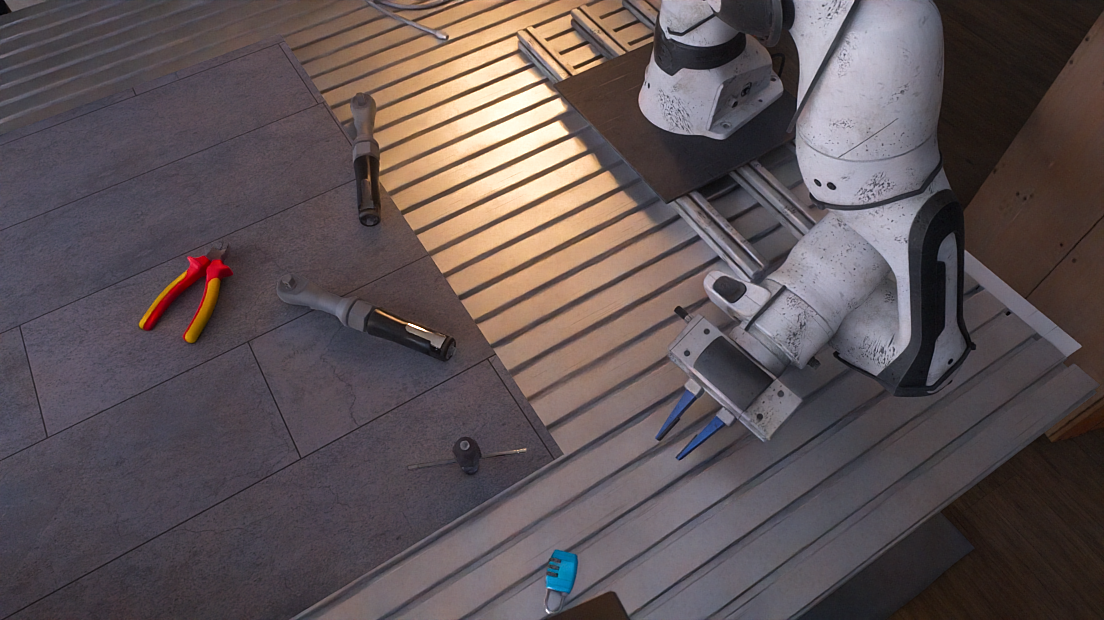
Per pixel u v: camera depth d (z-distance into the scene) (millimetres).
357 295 962
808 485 806
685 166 1031
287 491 815
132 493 818
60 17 1321
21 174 1100
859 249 694
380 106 1171
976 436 834
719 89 1002
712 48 958
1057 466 1686
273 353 915
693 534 779
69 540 790
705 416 859
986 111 2350
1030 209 1580
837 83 545
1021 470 1683
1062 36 2552
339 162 1100
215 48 1261
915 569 1562
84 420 869
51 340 934
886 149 569
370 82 1202
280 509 804
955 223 613
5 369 911
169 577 766
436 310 946
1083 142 1418
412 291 964
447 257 995
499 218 1034
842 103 552
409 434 850
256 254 1005
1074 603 1521
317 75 1221
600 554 770
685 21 936
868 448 829
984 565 1568
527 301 952
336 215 1041
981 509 1635
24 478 830
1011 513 1628
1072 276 1511
